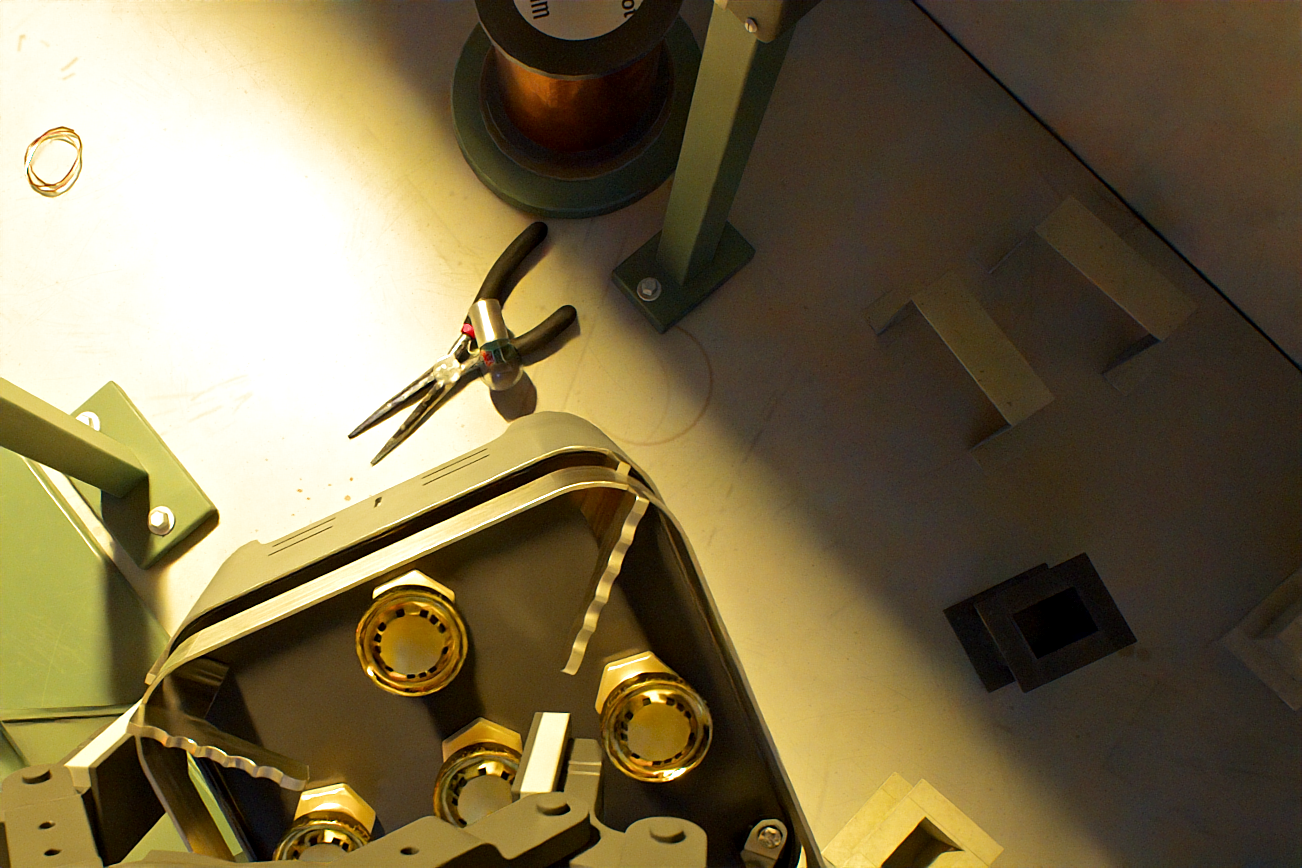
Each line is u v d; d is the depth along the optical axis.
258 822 0.259
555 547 0.242
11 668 0.589
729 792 0.254
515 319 0.589
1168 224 0.541
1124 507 0.538
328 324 0.603
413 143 0.608
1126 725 0.526
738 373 0.570
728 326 0.573
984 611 0.500
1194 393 0.539
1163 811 0.520
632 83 0.523
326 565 0.245
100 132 0.634
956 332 0.504
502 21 0.495
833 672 0.547
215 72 0.629
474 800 0.232
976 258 0.560
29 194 0.636
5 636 0.592
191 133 0.626
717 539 0.562
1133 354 0.515
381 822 0.258
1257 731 0.519
